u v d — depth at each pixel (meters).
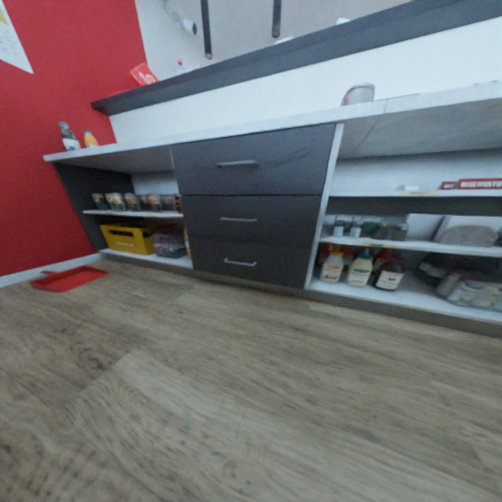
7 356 0.474
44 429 0.325
